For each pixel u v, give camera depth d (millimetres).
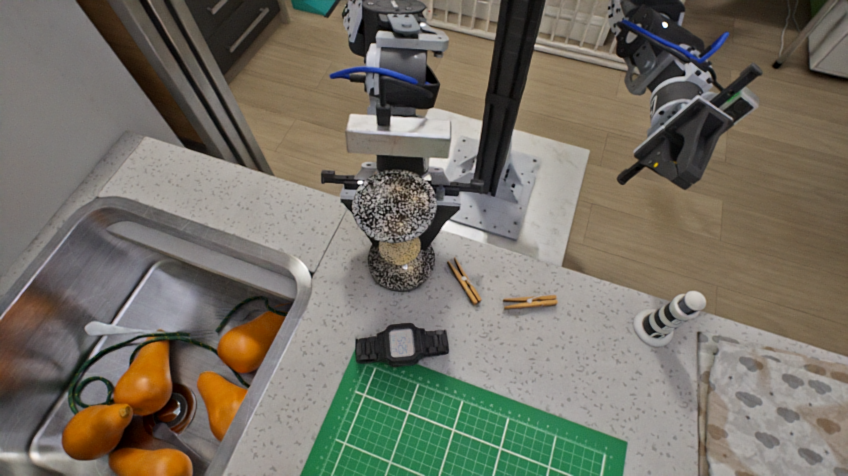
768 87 1910
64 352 625
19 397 579
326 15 2154
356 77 426
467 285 534
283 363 498
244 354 607
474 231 1067
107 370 660
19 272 553
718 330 509
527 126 1824
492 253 558
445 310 524
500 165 988
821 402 464
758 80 1929
